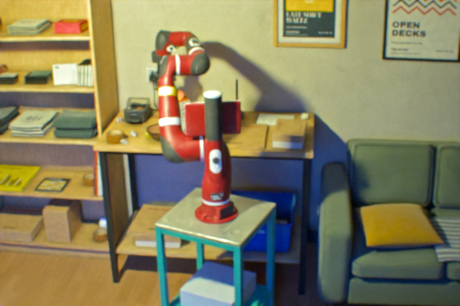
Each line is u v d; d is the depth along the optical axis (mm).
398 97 3805
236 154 3404
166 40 3442
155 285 3844
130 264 4056
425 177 3670
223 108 2977
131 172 4154
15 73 3790
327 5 3639
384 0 3596
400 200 3713
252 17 3736
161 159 4168
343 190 3617
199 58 3117
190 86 3950
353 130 3924
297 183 4110
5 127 3905
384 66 3745
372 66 3754
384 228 3337
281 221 3973
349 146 3802
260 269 3981
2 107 4096
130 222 4105
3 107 4095
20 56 3987
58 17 3856
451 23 3581
